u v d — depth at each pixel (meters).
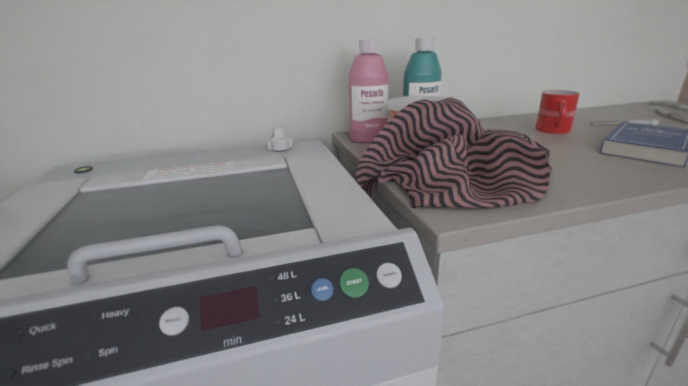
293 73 0.850
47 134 0.755
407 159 0.614
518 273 0.539
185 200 0.653
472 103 1.022
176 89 0.792
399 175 0.593
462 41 0.940
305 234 0.419
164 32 0.744
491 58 0.984
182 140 0.837
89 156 0.794
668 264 0.649
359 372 0.348
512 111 1.073
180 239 0.355
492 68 0.997
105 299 0.306
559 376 0.694
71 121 0.759
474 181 0.596
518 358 0.629
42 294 0.306
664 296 0.690
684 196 0.561
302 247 0.364
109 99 0.763
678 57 1.178
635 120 0.910
